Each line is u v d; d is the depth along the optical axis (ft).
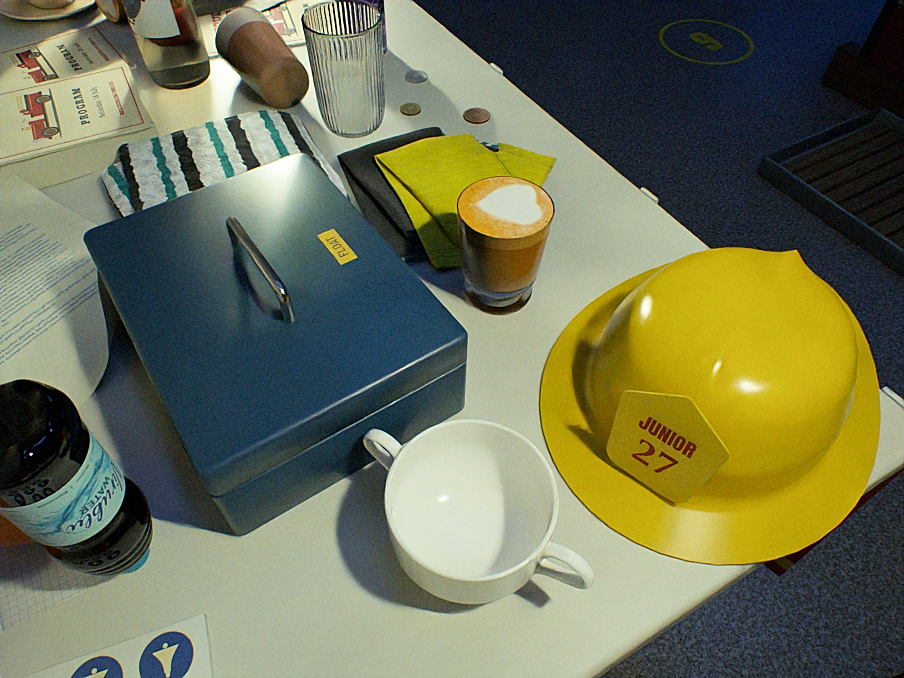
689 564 1.409
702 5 8.337
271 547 1.432
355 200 2.170
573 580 1.248
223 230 1.631
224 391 1.327
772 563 2.453
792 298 1.420
